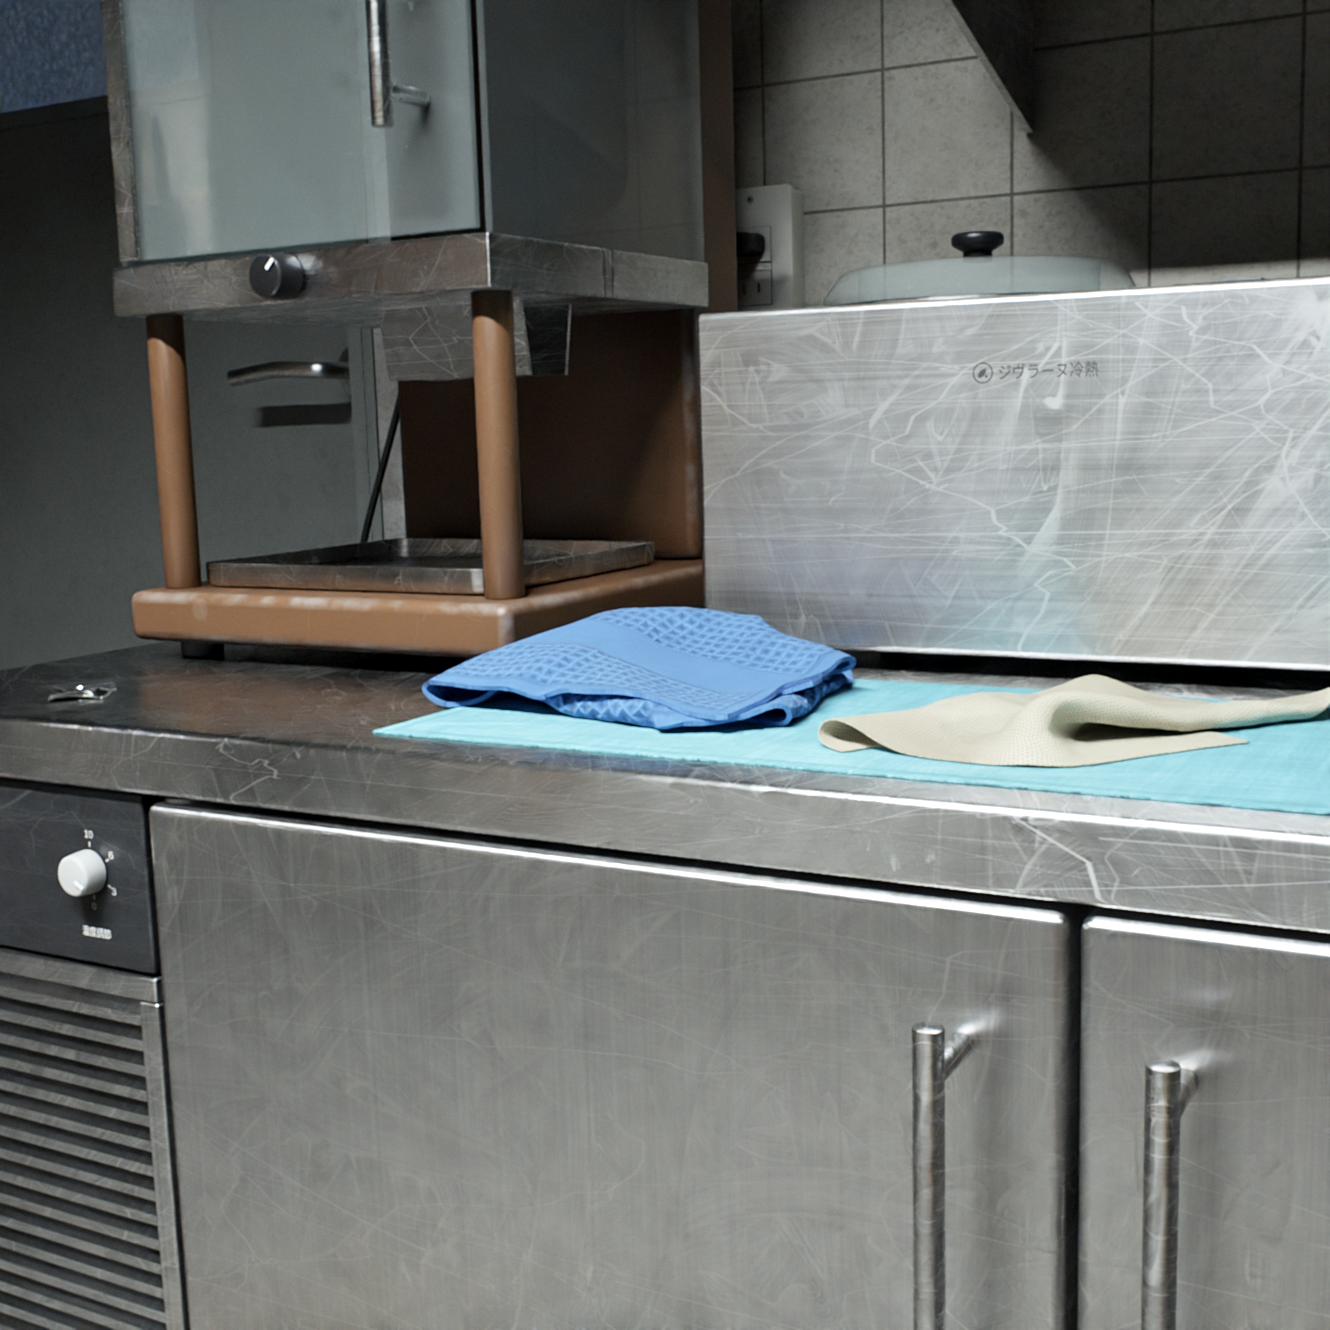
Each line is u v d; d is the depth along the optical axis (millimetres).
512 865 730
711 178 1162
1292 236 1122
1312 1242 583
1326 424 804
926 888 649
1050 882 611
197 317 1083
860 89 1254
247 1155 838
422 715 843
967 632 905
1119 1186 615
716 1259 707
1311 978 570
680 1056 701
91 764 852
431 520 1276
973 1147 641
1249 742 712
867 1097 661
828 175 1277
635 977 707
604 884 708
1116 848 597
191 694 931
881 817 640
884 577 923
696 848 683
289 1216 830
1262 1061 582
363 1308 814
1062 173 1191
